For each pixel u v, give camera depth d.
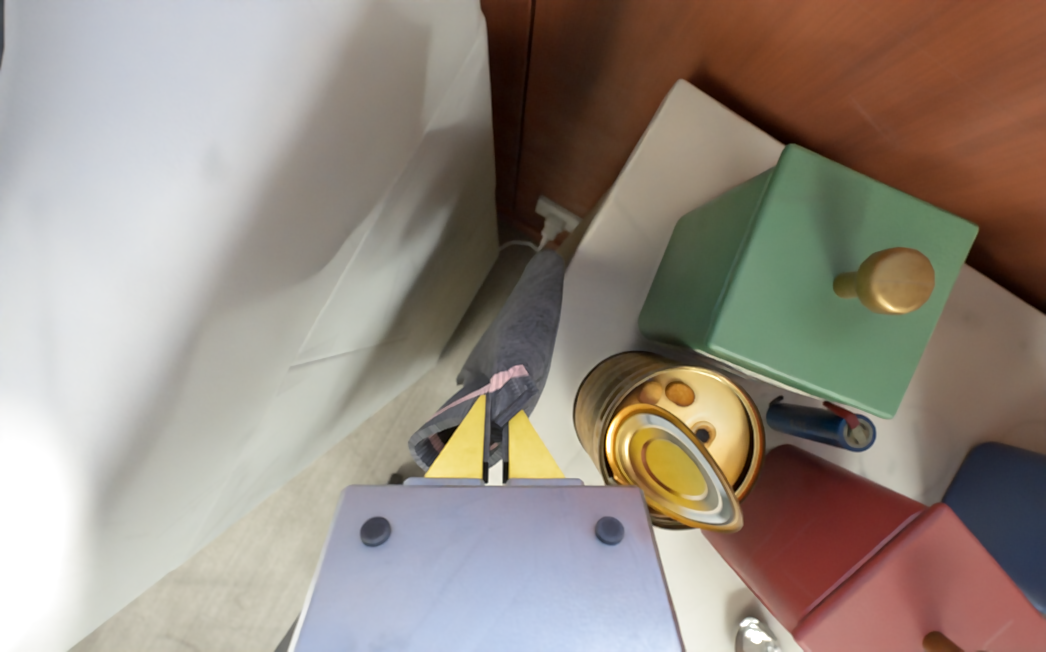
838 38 0.215
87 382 0.120
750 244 0.161
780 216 0.160
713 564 0.280
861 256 0.163
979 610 0.176
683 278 0.213
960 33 0.185
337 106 0.138
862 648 0.175
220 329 0.145
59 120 0.114
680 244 0.235
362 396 0.435
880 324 0.165
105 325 0.119
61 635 0.158
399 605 0.082
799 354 0.165
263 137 0.122
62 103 0.113
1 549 0.123
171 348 0.130
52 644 0.156
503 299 1.077
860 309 0.164
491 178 0.438
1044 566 0.223
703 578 0.281
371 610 0.081
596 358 0.267
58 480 0.124
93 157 0.115
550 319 0.207
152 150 0.115
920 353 0.167
